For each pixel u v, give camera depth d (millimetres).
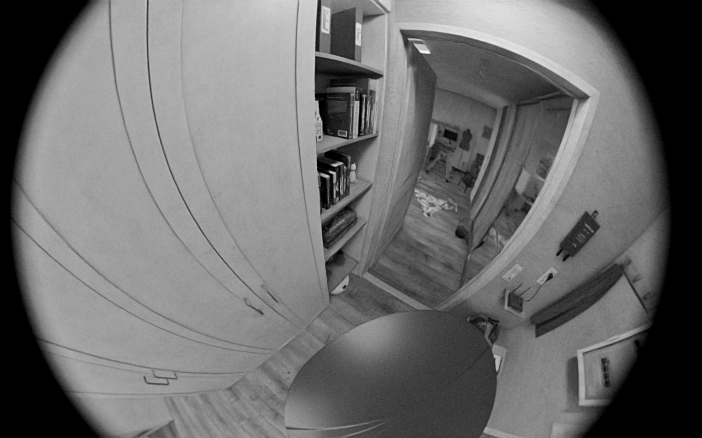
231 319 441
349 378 414
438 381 329
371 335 581
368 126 671
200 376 280
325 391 358
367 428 189
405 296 1522
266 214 433
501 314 642
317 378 409
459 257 1865
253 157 324
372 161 890
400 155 935
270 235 479
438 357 435
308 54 257
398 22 307
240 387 602
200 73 120
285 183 442
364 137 683
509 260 532
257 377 753
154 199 150
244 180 332
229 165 283
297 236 593
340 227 1001
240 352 545
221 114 210
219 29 78
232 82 185
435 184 3412
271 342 812
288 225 528
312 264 783
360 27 300
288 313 804
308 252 704
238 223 364
